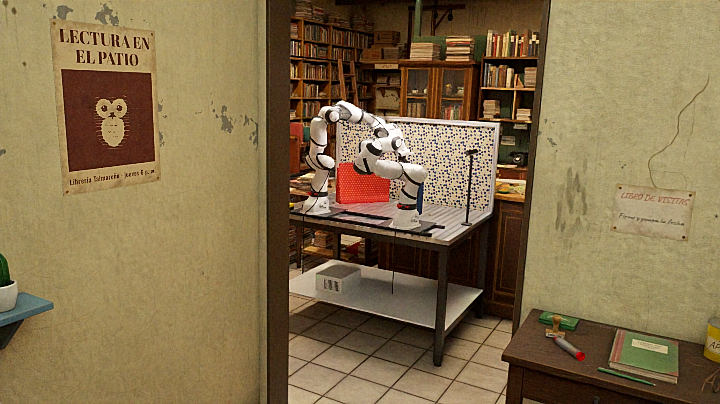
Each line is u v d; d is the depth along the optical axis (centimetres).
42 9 156.8
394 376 335.3
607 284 183.8
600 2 171.3
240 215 241.9
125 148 186.3
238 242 243.0
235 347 250.4
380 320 414.8
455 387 325.1
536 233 192.5
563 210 186.8
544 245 191.8
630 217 176.9
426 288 416.9
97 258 182.5
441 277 336.8
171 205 207.1
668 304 175.8
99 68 174.2
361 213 384.6
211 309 233.4
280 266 260.2
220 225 231.7
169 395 218.7
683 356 164.2
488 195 410.2
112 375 193.7
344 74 912.2
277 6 234.3
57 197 167.8
